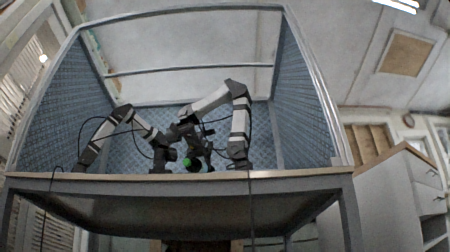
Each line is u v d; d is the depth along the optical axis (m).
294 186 0.688
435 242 0.738
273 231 1.423
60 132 1.202
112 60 2.199
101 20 1.231
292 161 1.454
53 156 1.126
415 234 0.689
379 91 2.598
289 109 1.473
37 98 0.927
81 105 1.443
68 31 1.477
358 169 1.075
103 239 2.139
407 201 0.773
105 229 1.442
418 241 0.664
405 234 0.737
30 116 0.880
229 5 1.216
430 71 2.119
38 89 0.954
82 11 1.623
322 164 0.975
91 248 1.371
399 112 2.810
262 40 2.082
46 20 1.202
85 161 0.845
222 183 0.702
